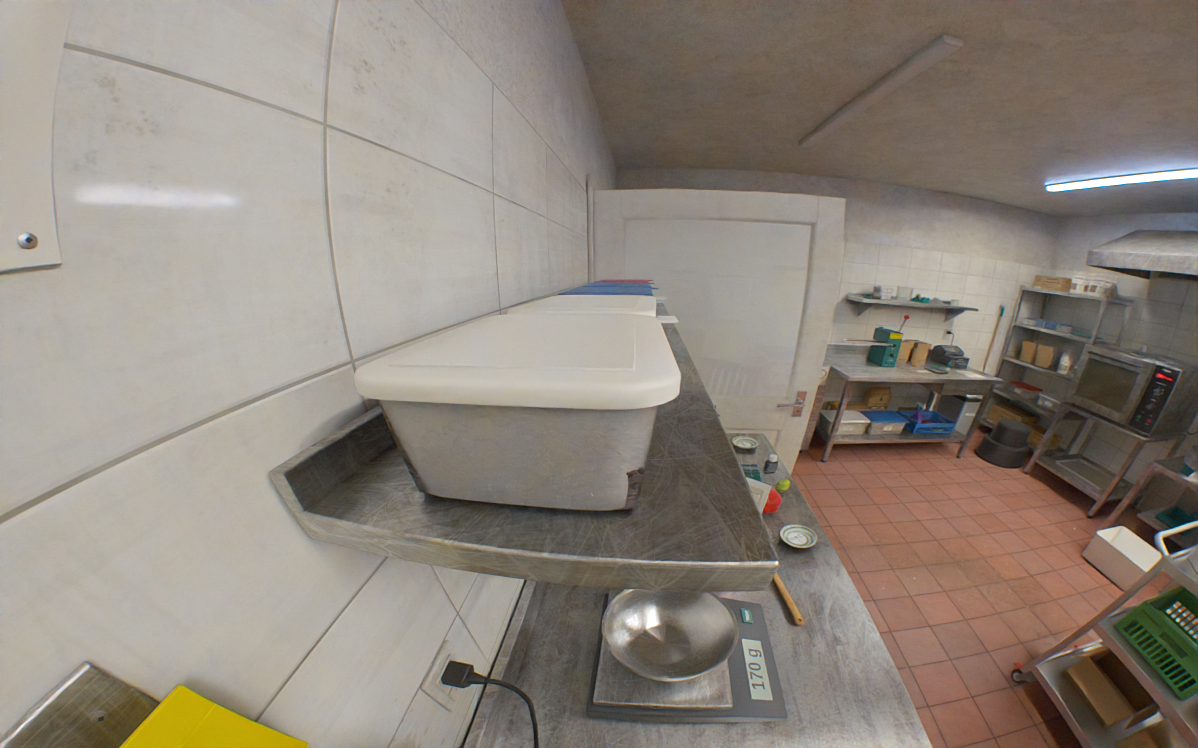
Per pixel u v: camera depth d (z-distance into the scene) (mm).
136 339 101
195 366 129
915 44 626
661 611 550
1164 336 1289
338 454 205
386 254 266
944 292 2503
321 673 166
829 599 631
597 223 1317
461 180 365
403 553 172
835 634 540
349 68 173
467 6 285
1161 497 1188
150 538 98
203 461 131
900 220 2346
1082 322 1980
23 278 56
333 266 213
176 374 120
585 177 1202
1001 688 686
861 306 2621
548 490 184
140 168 85
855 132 1411
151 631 82
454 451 178
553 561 158
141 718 54
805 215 1188
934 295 2528
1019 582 1154
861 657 476
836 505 2026
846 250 2505
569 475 177
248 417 158
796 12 608
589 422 271
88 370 82
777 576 709
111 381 91
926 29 544
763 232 1252
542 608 657
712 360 1482
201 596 112
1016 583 1155
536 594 636
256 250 155
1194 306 1051
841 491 2166
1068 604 927
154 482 105
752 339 1423
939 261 2412
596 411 275
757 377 1482
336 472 202
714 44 828
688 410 328
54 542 60
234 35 92
